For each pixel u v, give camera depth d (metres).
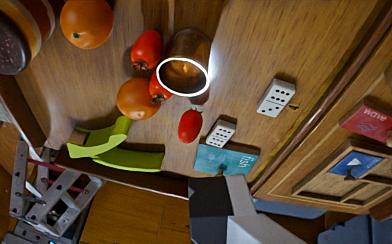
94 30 0.225
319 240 1.401
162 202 2.265
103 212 2.138
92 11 0.219
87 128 0.455
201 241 0.060
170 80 0.264
